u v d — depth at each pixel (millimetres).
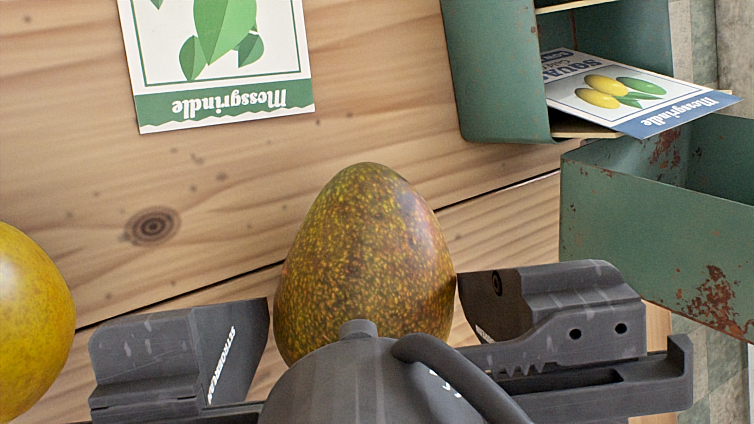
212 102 296
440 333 253
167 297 297
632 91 339
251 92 306
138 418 184
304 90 321
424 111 365
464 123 373
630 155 360
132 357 188
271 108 312
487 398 127
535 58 318
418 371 151
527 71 325
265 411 159
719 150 369
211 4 291
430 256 249
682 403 175
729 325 275
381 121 350
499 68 339
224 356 211
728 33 1791
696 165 382
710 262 273
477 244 397
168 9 281
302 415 138
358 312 236
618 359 178
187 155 295
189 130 295
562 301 180
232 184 308
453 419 138
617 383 174
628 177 293
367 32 339
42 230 266
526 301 183
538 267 190
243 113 305
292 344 248
